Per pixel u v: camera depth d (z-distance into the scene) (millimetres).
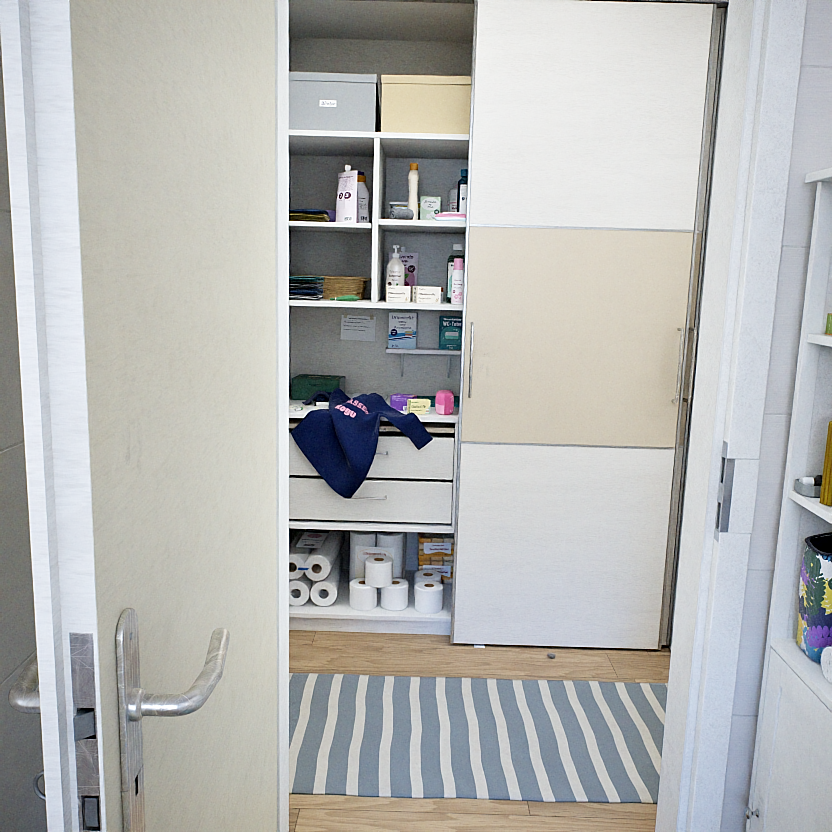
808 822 1366
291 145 3138
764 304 1444
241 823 1219
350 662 2993
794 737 1424
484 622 3127
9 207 1041
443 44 3316
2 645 1055
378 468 3133
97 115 594
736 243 1453
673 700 1712
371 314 3512
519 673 2946
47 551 593
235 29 1041
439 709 2677
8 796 1083
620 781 2322
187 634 882
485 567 3087
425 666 2978
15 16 528
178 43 792
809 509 1390
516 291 2903
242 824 1228
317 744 2461
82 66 565
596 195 2842
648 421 2981
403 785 2276
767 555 1542
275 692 1522
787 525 1479
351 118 2929
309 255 3471
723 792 1614
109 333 629
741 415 1479
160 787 796
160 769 795
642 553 3071
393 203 3170
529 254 2880
